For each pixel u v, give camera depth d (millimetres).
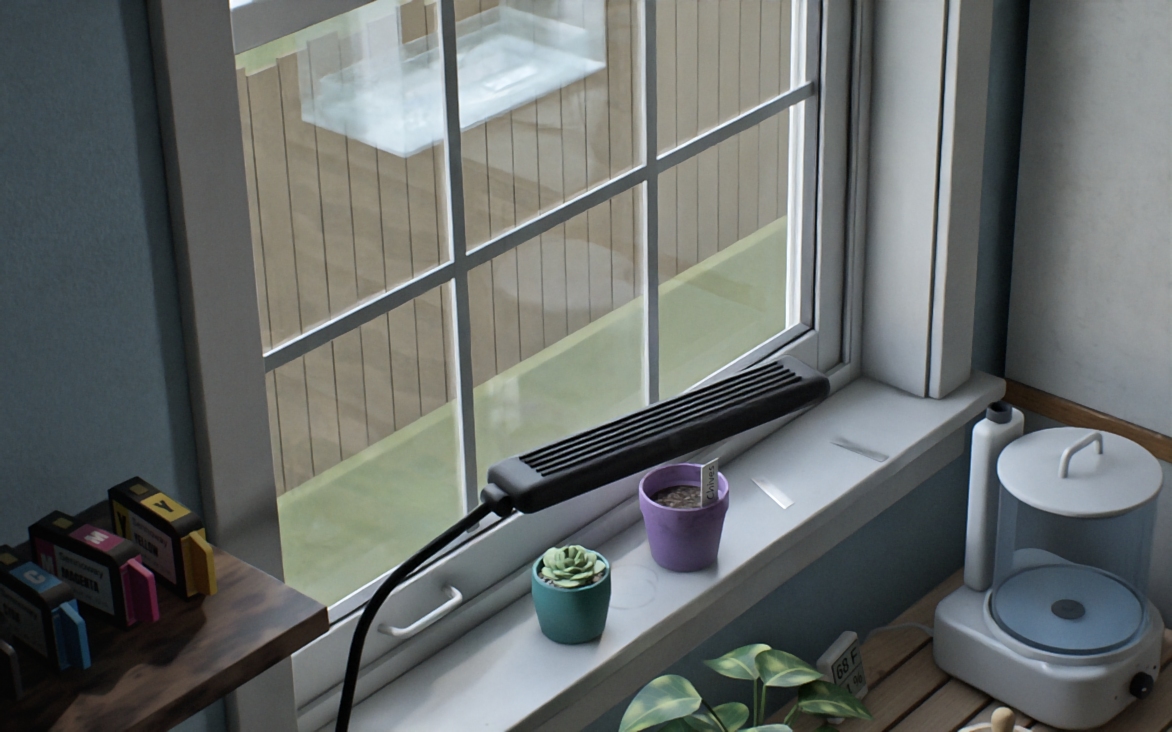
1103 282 2475
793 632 2462
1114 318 2483
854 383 2558
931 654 2468
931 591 2568
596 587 2121
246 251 1677
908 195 2440
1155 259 2422
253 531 1767
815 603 2479
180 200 1617
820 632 2505
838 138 2422
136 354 1648
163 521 1536
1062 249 2494
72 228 1571
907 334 2510
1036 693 2341
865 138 2442
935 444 2480
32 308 1565
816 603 2480
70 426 1621
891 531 2559
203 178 1625
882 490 2488
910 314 2497
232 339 1692
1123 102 2379
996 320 2600
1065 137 2441
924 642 2490
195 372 1680
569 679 2103
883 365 2548
